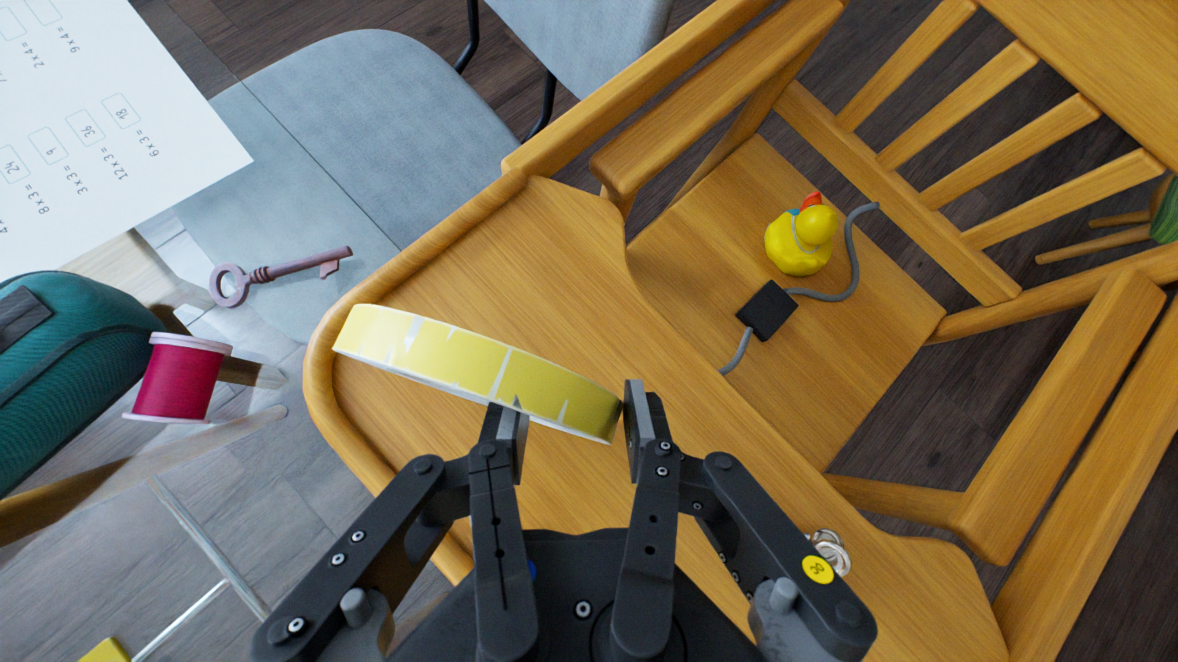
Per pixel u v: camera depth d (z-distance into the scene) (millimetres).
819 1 375
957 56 1427
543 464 245
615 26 402
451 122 630
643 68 305
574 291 271
